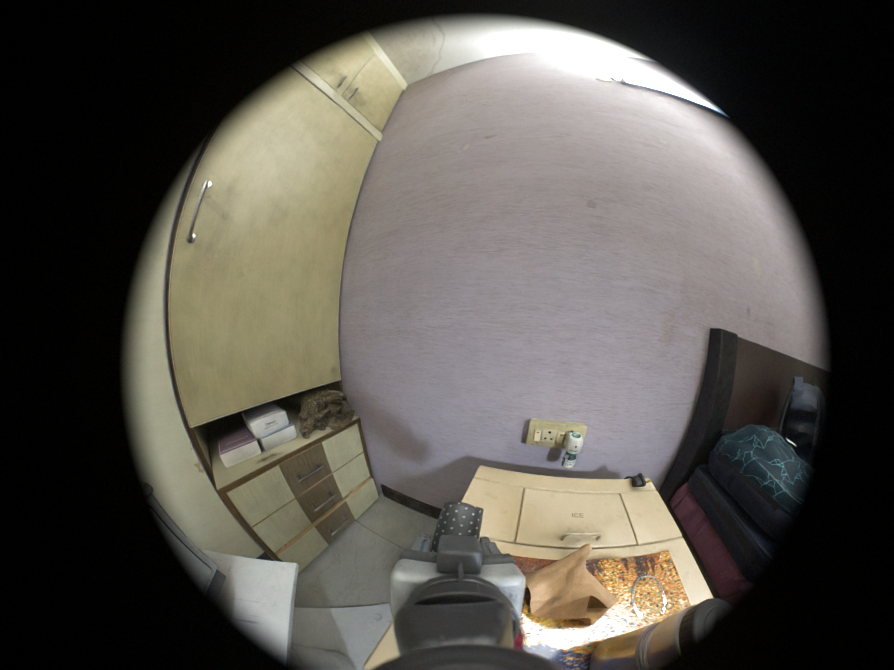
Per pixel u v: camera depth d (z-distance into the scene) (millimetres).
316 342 629
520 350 549
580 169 365
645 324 421
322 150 307
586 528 272
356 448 744
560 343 512
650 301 403
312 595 216
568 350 509
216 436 295
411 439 730
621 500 323
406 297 626
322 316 638
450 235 542
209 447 232
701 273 306
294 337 524
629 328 441
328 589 272
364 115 336
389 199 577
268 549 217
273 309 417
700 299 328
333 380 735
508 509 352
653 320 410
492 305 549
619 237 393
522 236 483
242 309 302
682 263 330
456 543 107
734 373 255
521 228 478
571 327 495
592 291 458
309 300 560
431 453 713
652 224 338
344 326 744
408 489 812
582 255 444
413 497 816
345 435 684
